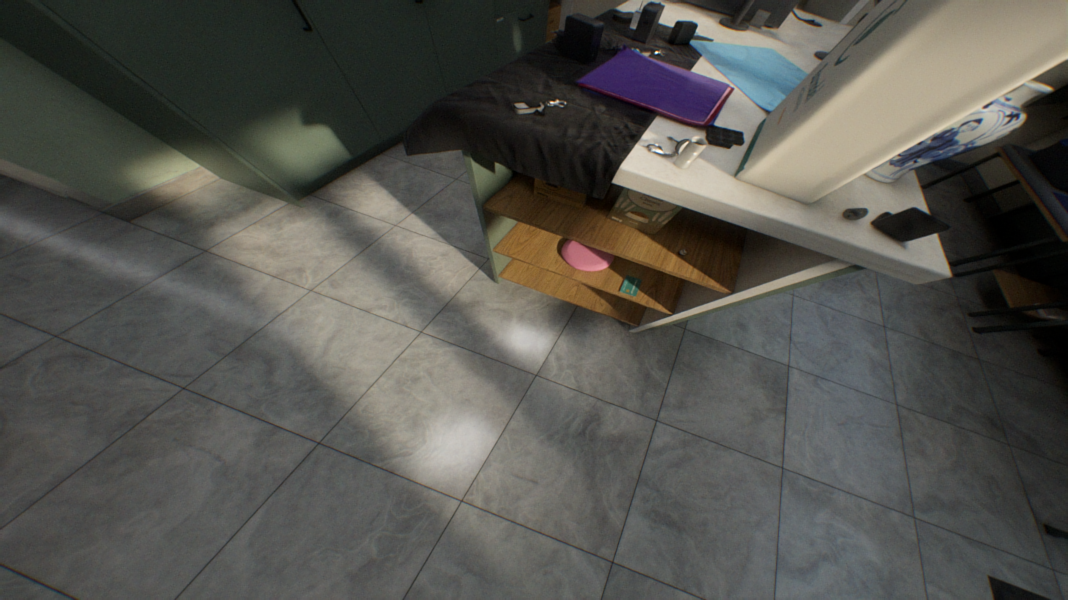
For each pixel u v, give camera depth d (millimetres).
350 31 1060
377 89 1273
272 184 1119
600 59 544
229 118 906
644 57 562
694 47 657
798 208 380
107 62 673
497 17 1656
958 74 231
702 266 635
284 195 1196
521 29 1901
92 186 1011
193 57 776
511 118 391
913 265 355
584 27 473
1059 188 1558
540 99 432
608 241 634
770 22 830
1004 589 894
